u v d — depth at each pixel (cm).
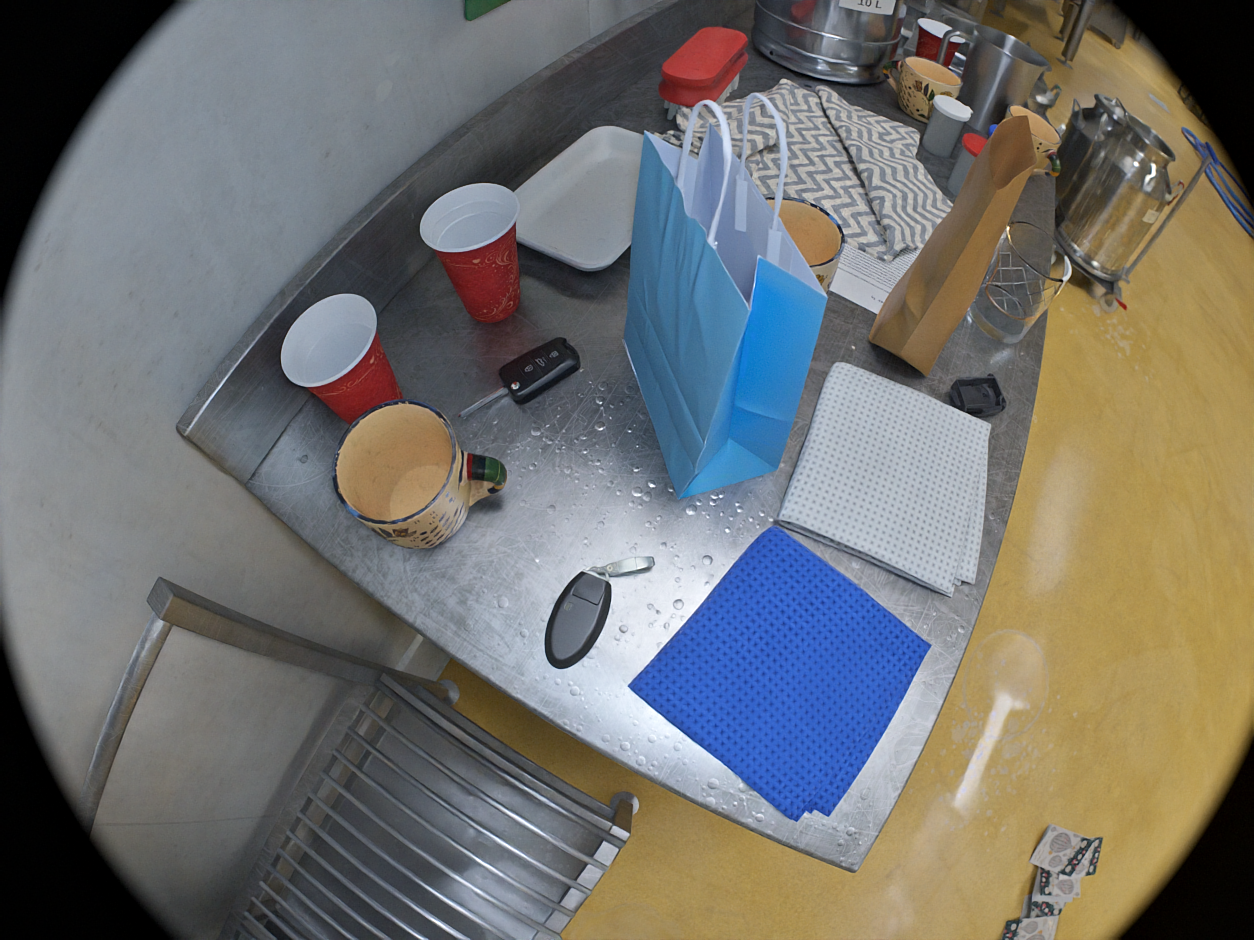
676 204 30.7
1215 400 159.4
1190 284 187.5
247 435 43.0
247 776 70.3
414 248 51.8
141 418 36.8
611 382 49.1
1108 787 107.4
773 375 35.3
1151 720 113.6
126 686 35.8
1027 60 58.6
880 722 37.6
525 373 47.6
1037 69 54.3
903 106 67.5
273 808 80.7
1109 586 131.0
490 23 48.7
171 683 49.8
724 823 112.1
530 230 55.9
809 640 39.8
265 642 54.5
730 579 41.6
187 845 56.9
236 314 42.7
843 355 50.5
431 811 91.1
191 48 23.2
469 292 46.9
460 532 43.9
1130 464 146.6
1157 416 154.5
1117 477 144.7
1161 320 174.2
